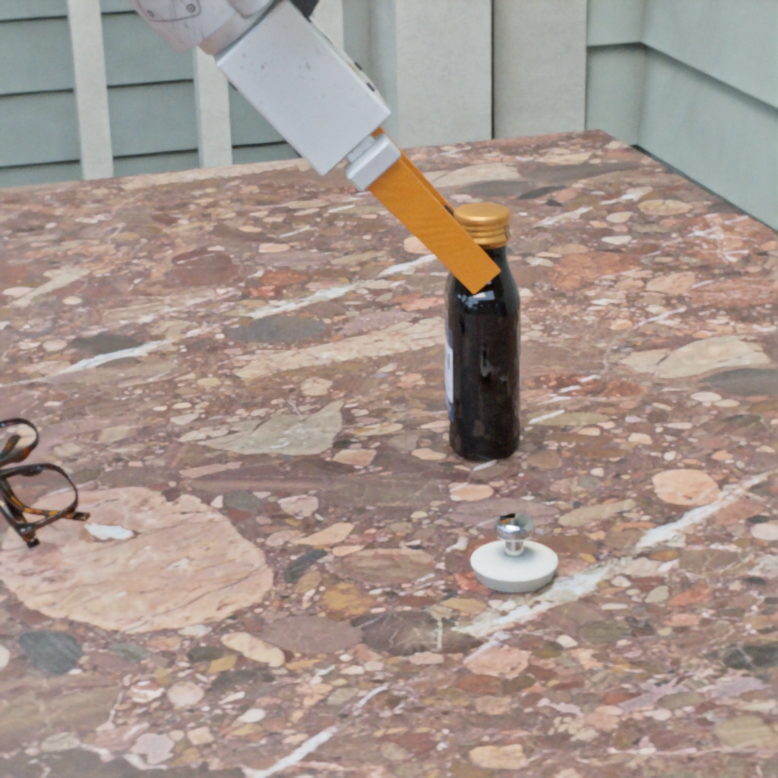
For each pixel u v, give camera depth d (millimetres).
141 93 3182
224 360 1193
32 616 883
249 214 1498
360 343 1216
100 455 1057
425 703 803
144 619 878
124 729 789
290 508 987
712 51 1991
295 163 1641
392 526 964
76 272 1369
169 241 1435
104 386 1156
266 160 3284
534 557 903
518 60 2136
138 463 1046
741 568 912
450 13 2039
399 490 1004
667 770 751
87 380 1166
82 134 2018
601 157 1636
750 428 1072
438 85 2066
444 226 976
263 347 1214
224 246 1420
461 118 2087
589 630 858
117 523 975
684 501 984
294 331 1241
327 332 1237
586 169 1601
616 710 794
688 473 1016
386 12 2061
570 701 801
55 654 849
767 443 1051
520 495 995
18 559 939
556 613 874
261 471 1032
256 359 1194
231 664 837
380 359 1188
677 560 921
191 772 758
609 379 1147
